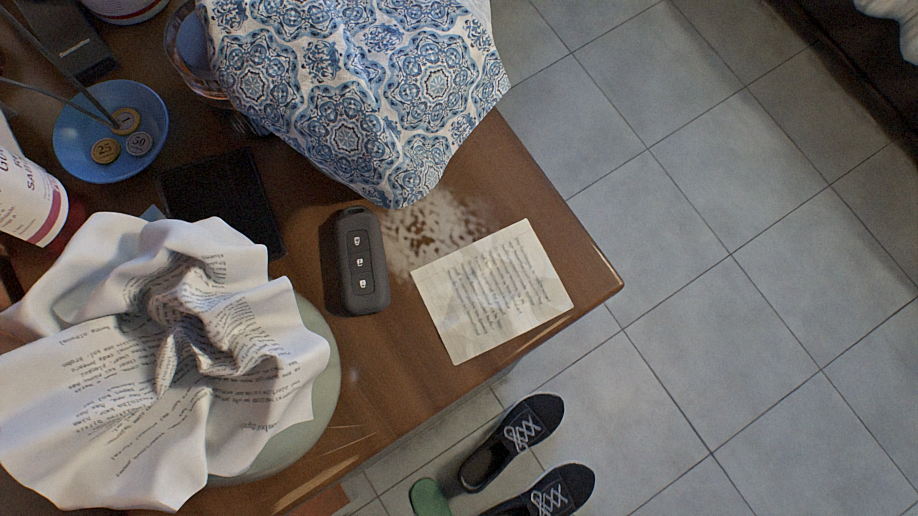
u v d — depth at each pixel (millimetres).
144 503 306
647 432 1334
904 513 1294
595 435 1331
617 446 1325
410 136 406
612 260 1441
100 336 329
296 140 397
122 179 519
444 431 1329
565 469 1262
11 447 290
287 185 543
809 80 1583
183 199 523
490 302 515
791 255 1450
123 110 555
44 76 570
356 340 506
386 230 532
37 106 562
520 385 1358
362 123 377
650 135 1532
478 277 521
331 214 536
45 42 557
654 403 1351
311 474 477
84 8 592
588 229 1461
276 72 378
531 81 1569
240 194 534
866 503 1299
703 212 1477
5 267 553
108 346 330
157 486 307
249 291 321
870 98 1571
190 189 526
